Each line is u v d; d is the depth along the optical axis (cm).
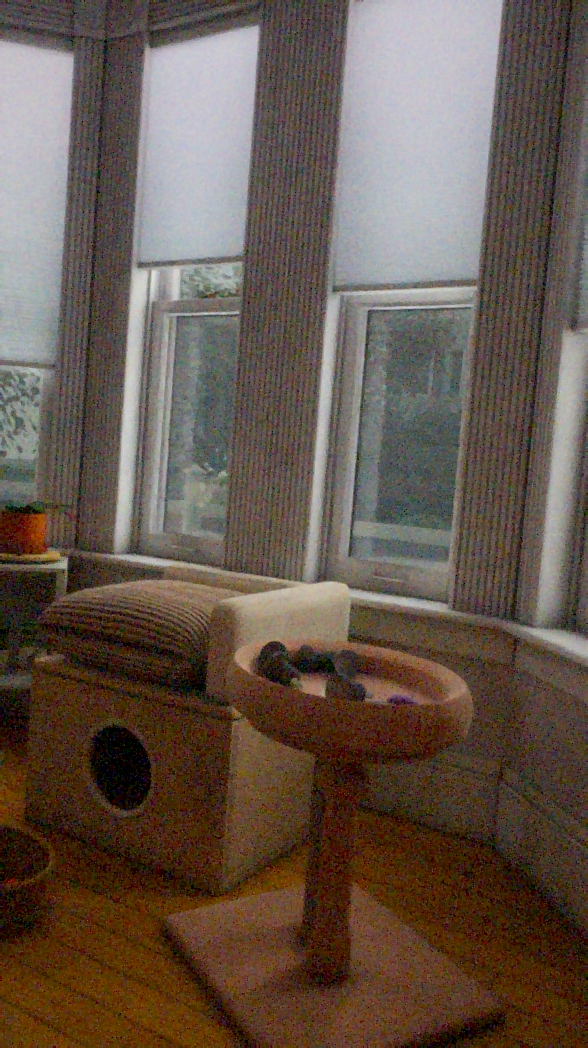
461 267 210.7
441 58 212.2
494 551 204.3
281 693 130.2
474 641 207.5
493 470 204.0
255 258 238.0
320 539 237.5
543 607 193.0
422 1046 130.8
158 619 182.5
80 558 269.5
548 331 194.3
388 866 191.3
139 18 257.3
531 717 195.5
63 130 267.4
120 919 161.6
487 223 203.8
